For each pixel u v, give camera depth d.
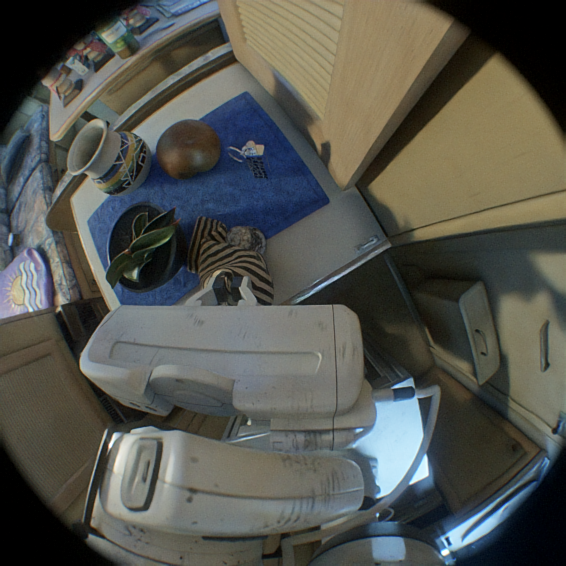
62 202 0.315
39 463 0.251
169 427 0.074
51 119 0.388
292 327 0.134
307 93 0.175
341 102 0.134
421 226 0.191
